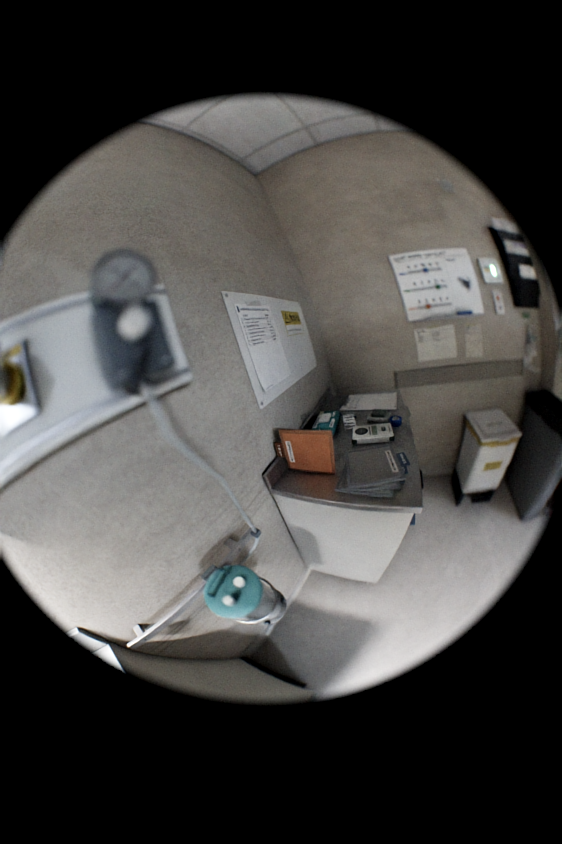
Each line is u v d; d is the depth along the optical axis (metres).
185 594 0.234
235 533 0.405
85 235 0.126
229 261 0.476
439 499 0.779
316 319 1.119
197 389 0.374
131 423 0.253
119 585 0.135
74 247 0.118
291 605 0.555
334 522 0.433
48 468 0.118
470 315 0.498
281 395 0.652
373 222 0.624
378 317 0.919
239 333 0.490
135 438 0.256
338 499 0.395
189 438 0.347
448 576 0.271
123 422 0.242
